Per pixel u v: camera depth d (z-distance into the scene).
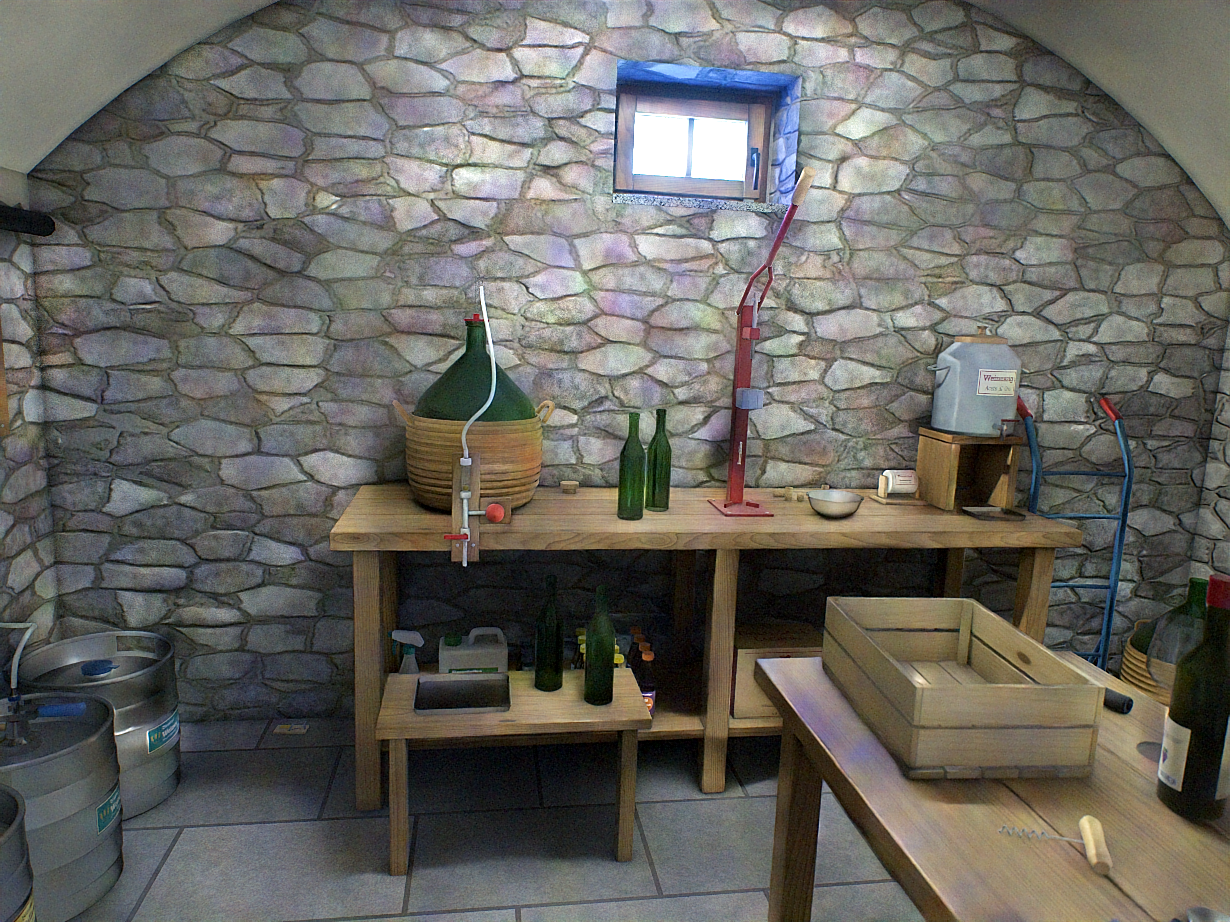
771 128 3.036
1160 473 3.211
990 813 1.062
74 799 1.879
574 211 2.715
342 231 2.619
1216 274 3.103
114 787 2.007
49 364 2.557
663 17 2.655
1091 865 0.950
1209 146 2.835
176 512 2.687
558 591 2.926
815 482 3.002
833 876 2.155
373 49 2.544
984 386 2.640
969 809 1.069
